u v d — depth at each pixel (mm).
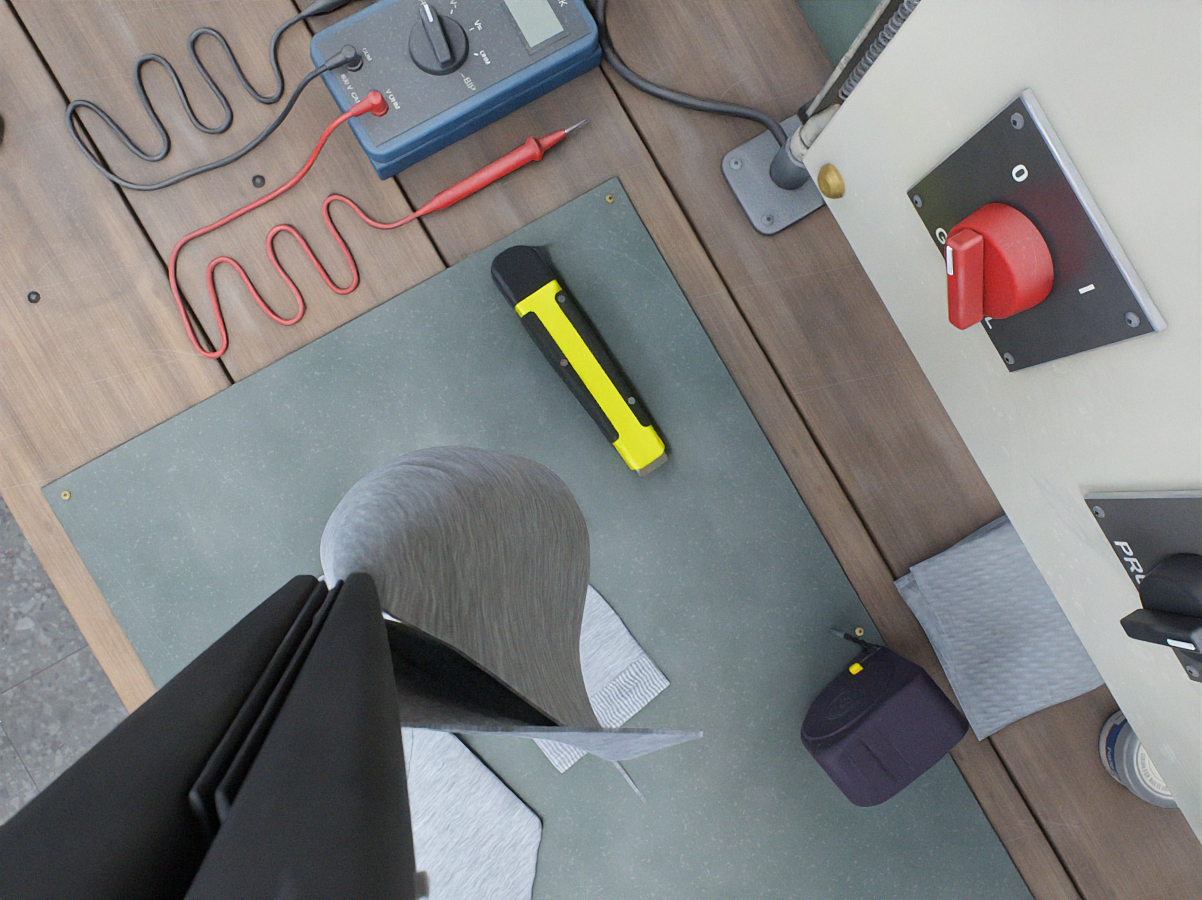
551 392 593
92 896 75
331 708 96
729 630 595
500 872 575
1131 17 244
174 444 574
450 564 167
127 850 80
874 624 602
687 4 613
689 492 596
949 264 323
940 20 312
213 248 584
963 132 331
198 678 103
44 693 1423
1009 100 301
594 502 592
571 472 591
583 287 597
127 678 569
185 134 586
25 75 580
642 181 606
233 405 578
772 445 605
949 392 443
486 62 564
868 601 605
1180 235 267
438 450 257
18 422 571
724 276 609
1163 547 346
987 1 288
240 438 577
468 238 596
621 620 588
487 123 595
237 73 586
